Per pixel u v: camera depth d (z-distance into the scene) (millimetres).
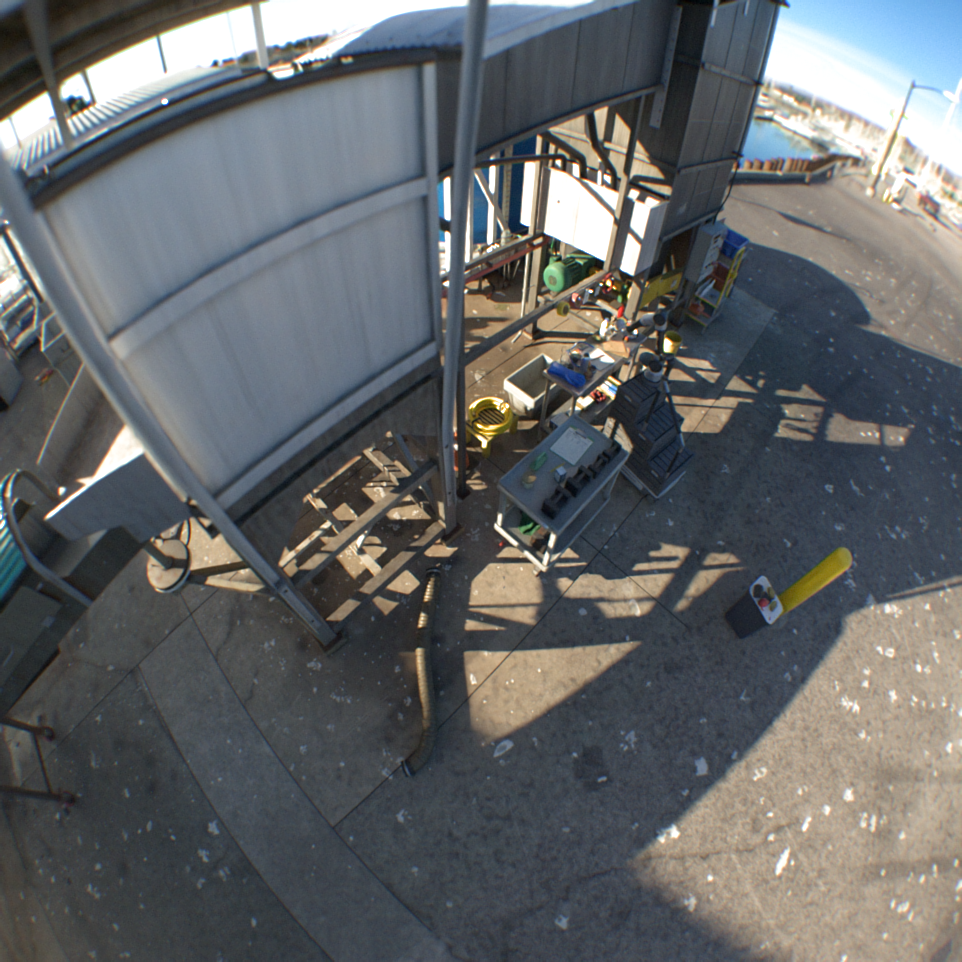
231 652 3137
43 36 302
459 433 3310
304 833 2469
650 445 3584
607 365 3646
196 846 2281
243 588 2363
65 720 2581
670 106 2399
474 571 3603
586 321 4475
